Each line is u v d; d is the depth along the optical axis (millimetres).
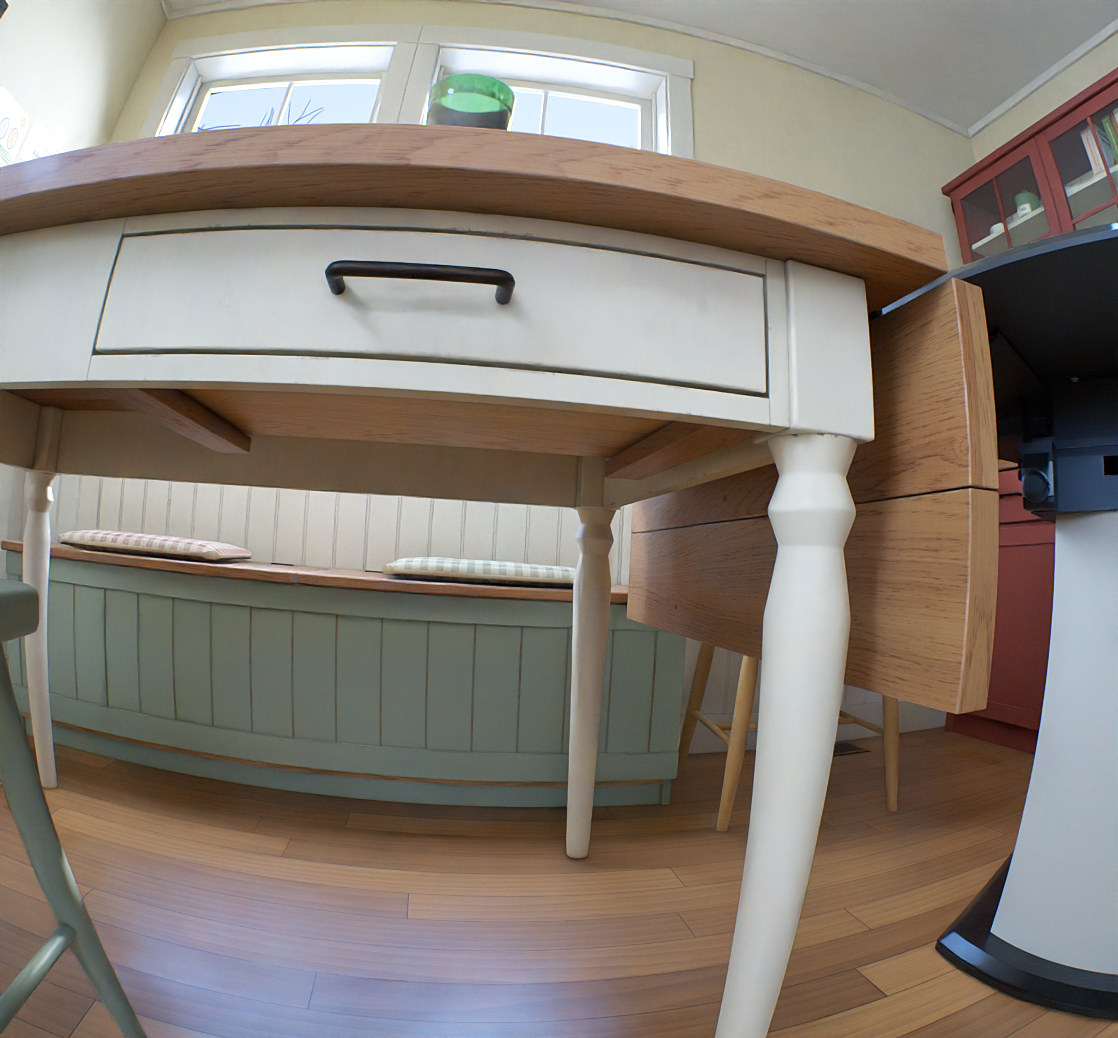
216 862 834
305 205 373
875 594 494
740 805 1353
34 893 543
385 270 345
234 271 361
